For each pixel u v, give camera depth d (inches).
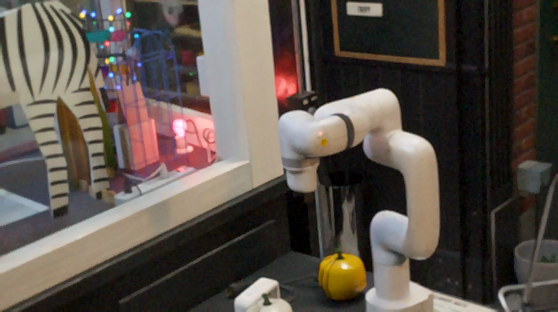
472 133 144.41
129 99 104.04
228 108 97.86
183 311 93.34
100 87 94.34
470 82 141.84
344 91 158.86
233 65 95.37
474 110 142.90
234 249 97.77
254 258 100.49
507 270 153.02
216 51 96.39
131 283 88.05
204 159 106.58
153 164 106.49
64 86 91.20
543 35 150.32
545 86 153.86
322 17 157.04
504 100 144.17
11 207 97.26
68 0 123.99
